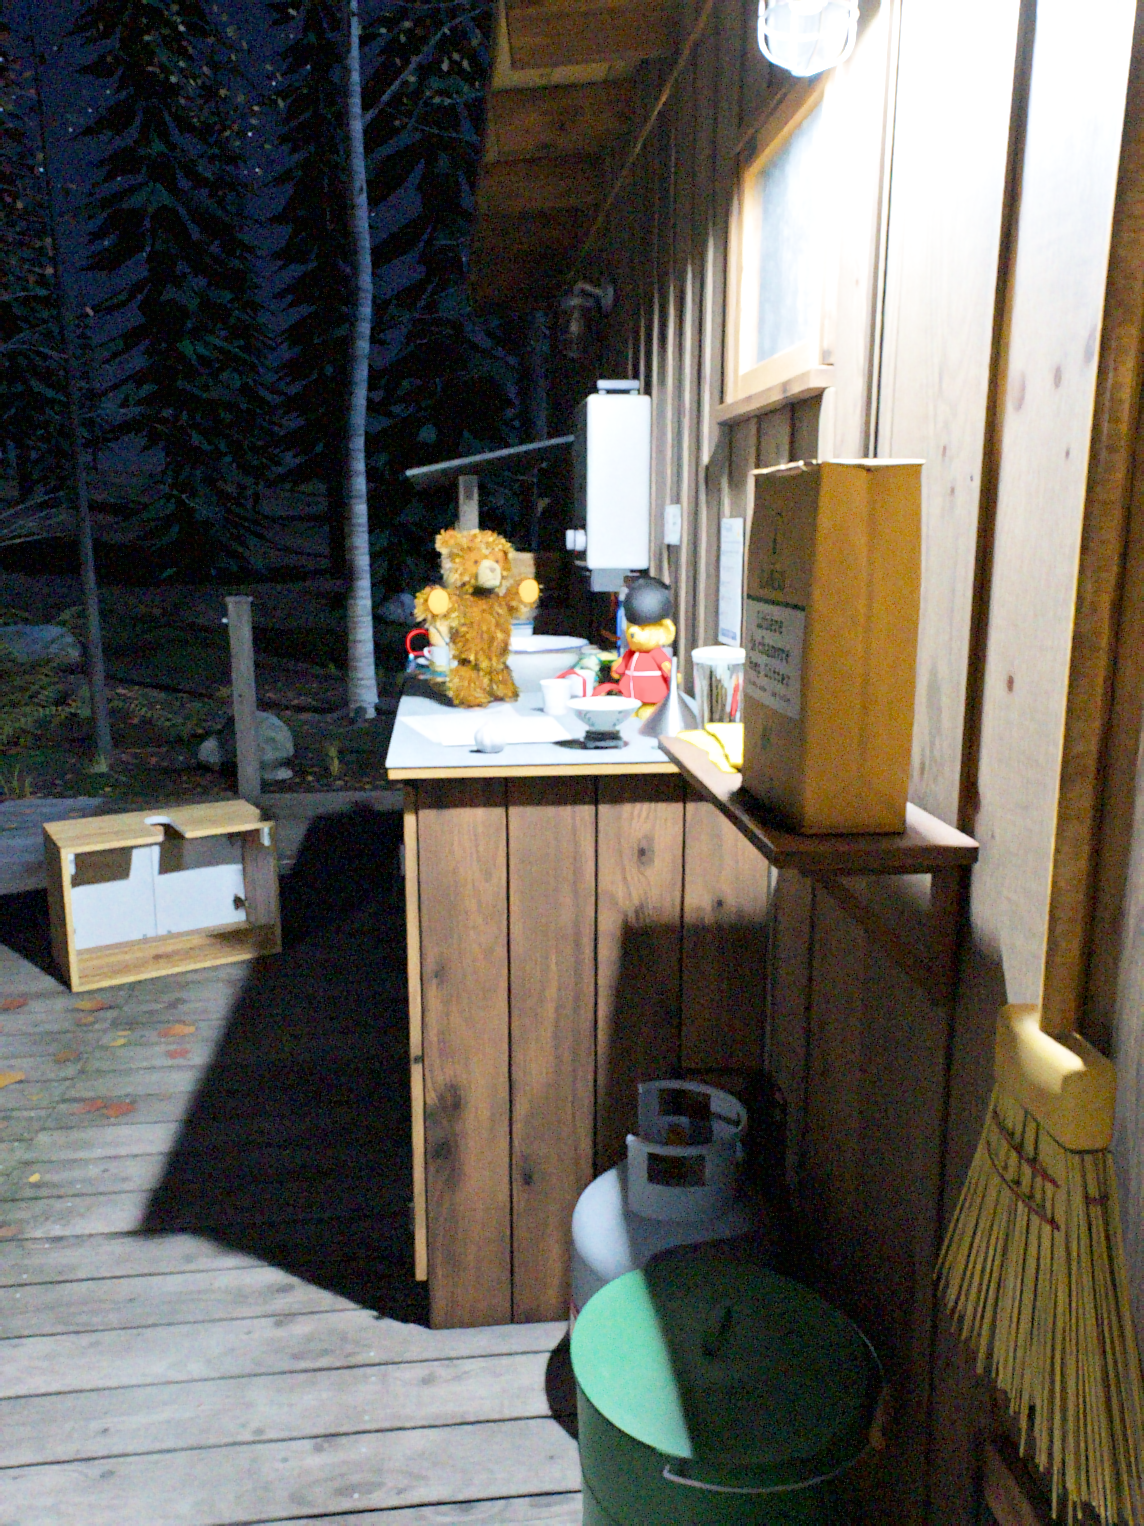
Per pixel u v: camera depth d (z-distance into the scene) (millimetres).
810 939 1680
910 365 1297
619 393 2915
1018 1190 941
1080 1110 852
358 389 8122
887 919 1396
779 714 1193
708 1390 1326
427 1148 1896
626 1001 1884
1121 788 912
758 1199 1756
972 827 1166
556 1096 1903
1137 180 777
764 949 1892
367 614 8449
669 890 1855
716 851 1851
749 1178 1968
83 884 3645
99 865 3660
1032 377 1034
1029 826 1053
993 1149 975
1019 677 1065
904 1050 1355
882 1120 1430
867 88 1417
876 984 1438
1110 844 928
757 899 1874
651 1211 1663
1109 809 928
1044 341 1014
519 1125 1906
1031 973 1057
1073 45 967
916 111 1275
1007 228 1073
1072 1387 839
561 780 1802
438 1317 1956
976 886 1160
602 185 3571
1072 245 969
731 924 1877
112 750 6625
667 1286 1510
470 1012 1859
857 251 1455
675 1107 1929
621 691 2101
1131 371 803
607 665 2581
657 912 1860
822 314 1549
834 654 1114
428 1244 1930
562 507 4996
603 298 3414
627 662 2193
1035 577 1034
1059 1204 871
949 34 1194
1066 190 978
